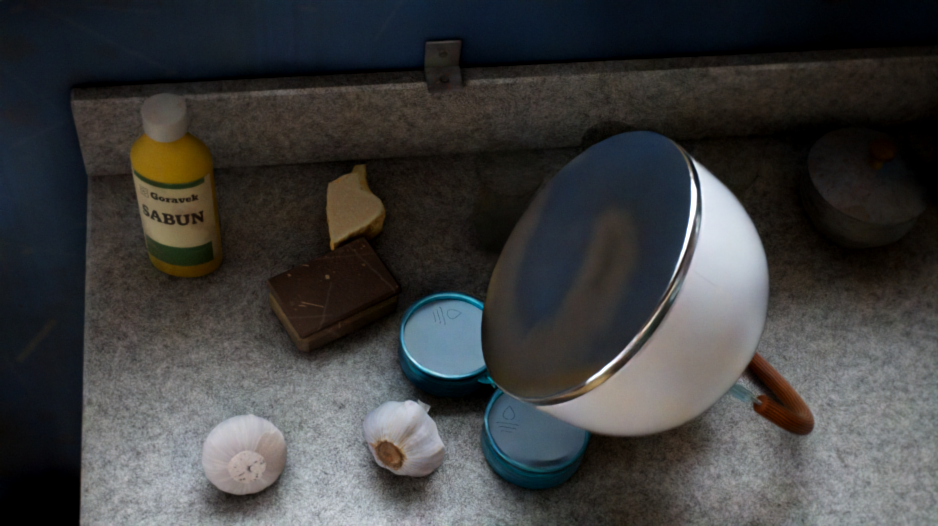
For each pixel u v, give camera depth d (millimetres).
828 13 1088
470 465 953
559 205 933
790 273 1084
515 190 1112
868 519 954
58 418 1419
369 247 1022
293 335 988
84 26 977
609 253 857
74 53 997
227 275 1035
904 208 1049
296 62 1041
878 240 1063
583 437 947
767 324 1051
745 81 1109
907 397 1020
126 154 1065
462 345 985
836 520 951
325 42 1028
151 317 1006
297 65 1044
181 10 979
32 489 1538
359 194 1055
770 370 1007
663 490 954
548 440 943
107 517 906
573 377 824
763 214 1119
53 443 1460
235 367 986
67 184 1116
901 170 1063
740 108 1136
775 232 1109
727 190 862
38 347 1305
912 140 1187
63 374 1351
